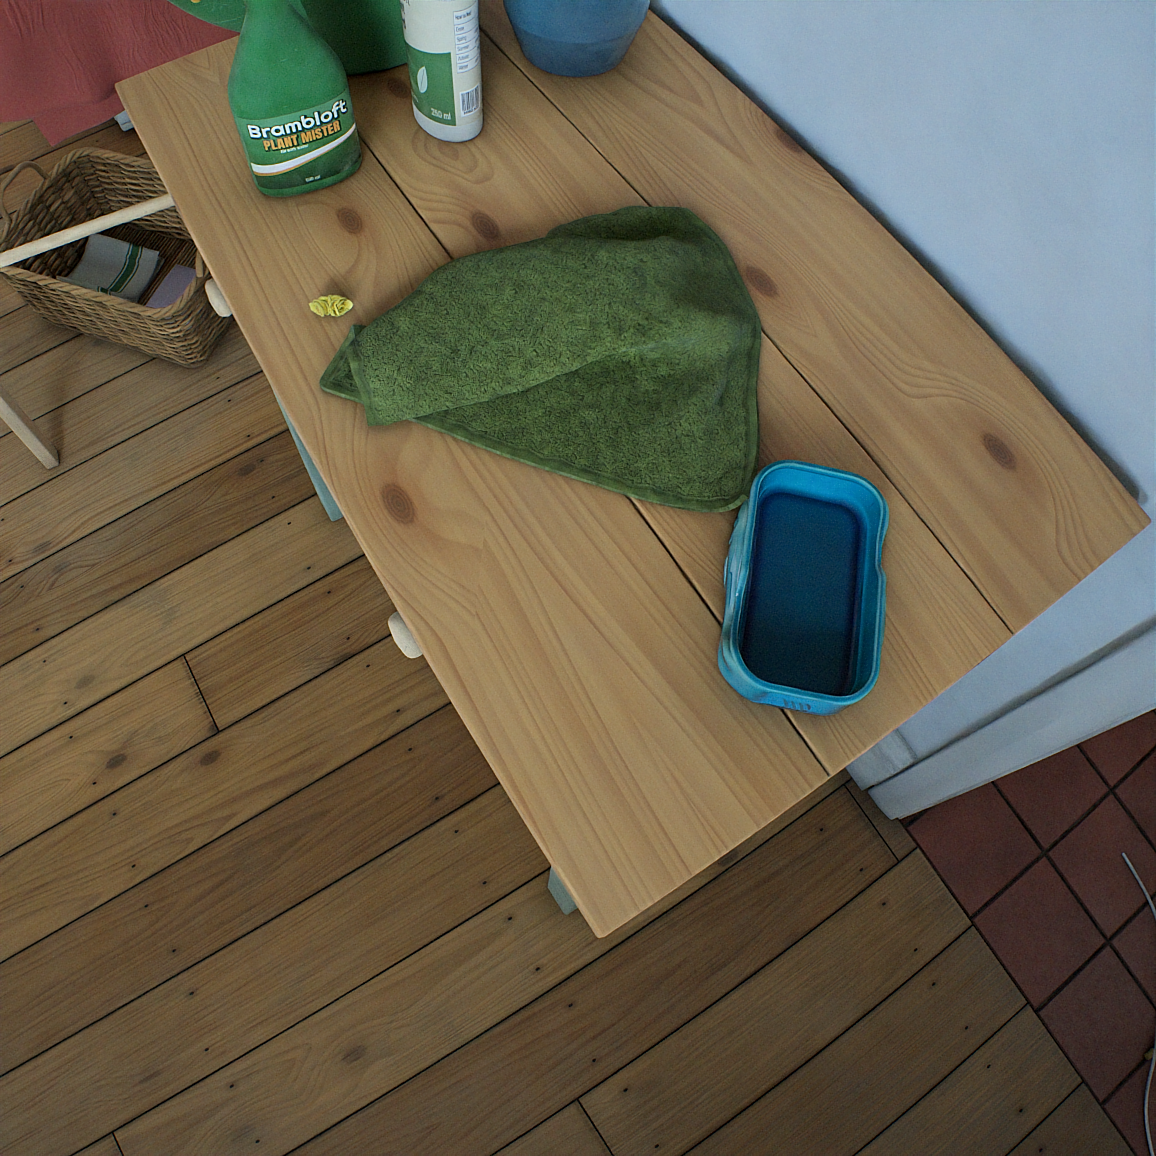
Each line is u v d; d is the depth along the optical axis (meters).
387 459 0.529
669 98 0.683
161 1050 0.989
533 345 0.541
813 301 0.600
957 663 0.496
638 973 1.069
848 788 1.182
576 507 0.522
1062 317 0.564
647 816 0.451
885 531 0.507
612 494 0.527
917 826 1.164
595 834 0.446
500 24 0.715
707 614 0.499
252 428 1.361
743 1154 0.983
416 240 0.603
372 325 0.535
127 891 1.066
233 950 1.047
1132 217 0.481
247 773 1.142
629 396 0.552
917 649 0.498
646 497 0.523
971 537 0.530
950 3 0.511
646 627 0.494
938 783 0.998
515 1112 0.992
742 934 1.095
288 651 1.216
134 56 0.845
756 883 1.123
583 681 0.479
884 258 0.623
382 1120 0.978
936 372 0.582
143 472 1.318
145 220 1.536
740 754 0.467
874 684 0.457
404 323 0.538
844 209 0.642
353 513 0.513
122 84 0.665
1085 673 0.690
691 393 0.540
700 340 0.550
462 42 0.566
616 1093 1.007
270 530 1.290
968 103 0.541
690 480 0.528
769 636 0.490
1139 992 1.078
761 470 0.507
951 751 0.938
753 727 0.474
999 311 0.612
